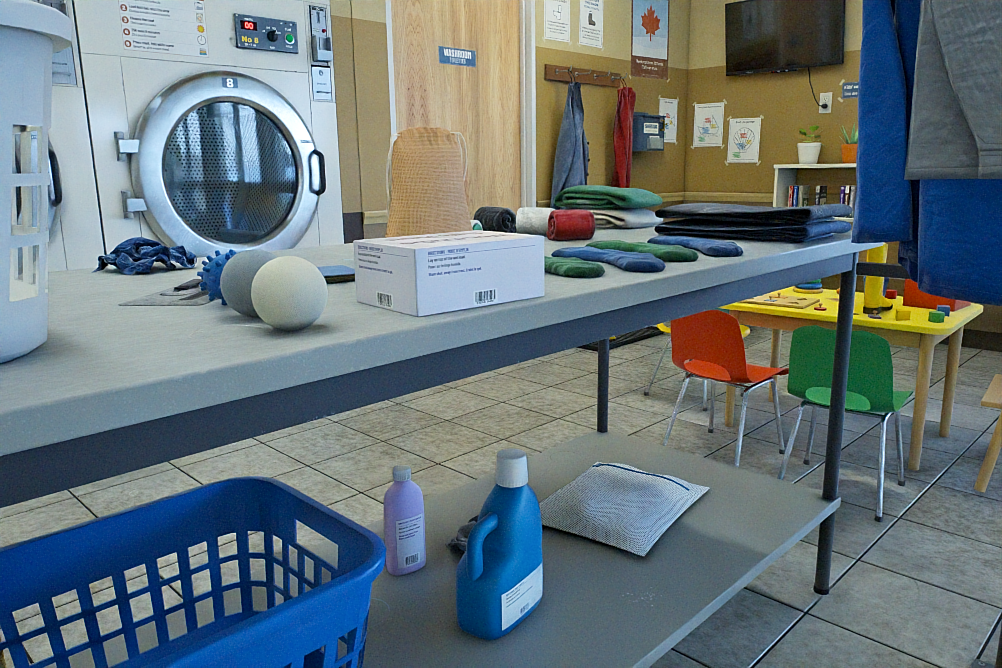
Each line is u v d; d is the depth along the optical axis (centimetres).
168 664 76.1
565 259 108.0
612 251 115.8
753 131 476.3
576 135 401.1
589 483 171.0
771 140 469.0
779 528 158.6
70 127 245.9
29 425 48.5
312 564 146.9
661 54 476.8
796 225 139.9
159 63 262.8
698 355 249.4
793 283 139.8
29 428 48.5
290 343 64.6
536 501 128.6
